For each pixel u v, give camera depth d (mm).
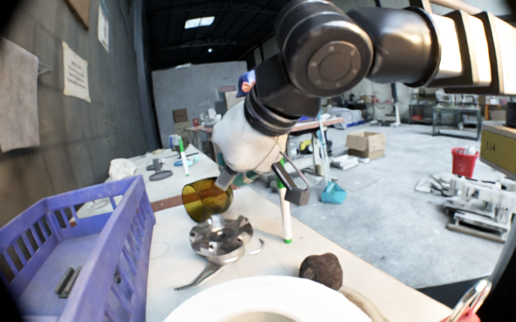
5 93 166
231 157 222
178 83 6539
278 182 267
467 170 1490
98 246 128
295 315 118
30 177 295
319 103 178
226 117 237
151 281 223
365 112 7752
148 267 249
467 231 940
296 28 124
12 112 190
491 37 103
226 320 121
